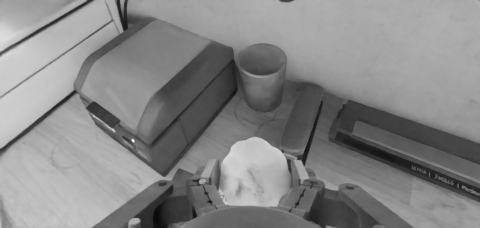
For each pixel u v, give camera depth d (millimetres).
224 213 85
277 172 197
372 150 420
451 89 399
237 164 200
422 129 398
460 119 416
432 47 381
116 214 132
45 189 425
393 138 369
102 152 466
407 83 430
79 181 431
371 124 404
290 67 542
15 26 472
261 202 189
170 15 653
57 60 522
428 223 351
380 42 417
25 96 488
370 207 136
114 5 602
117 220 127
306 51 500
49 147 482
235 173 195
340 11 424
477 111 396
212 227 79
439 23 360
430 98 423
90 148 474
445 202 367
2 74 450
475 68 366
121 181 426
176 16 643
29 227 386
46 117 533
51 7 513
